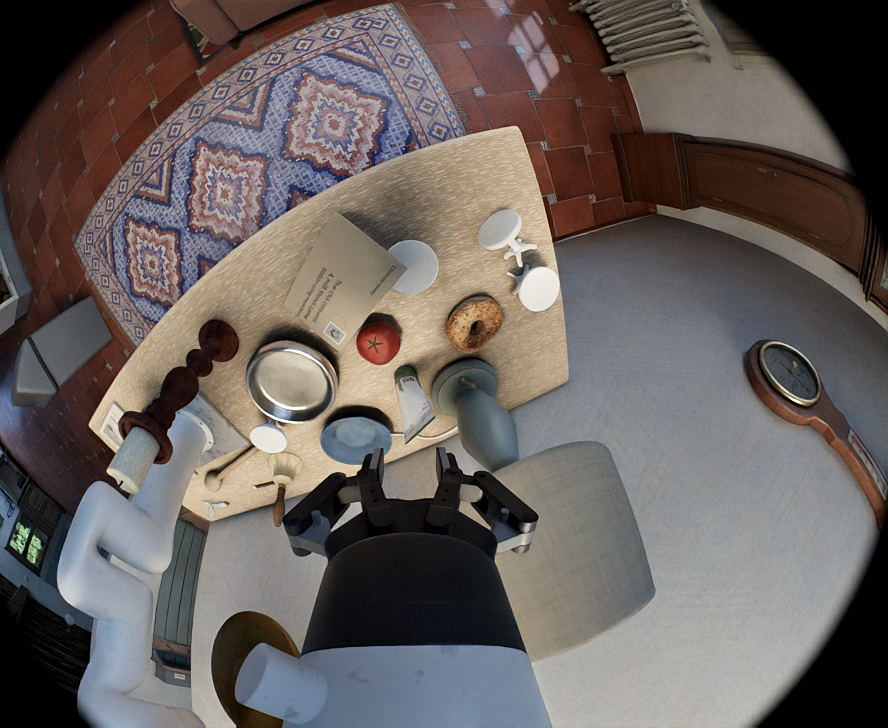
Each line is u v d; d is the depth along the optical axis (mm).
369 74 656
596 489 195
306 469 568
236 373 397
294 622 371
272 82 565
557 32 464
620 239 1038
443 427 565
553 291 354
